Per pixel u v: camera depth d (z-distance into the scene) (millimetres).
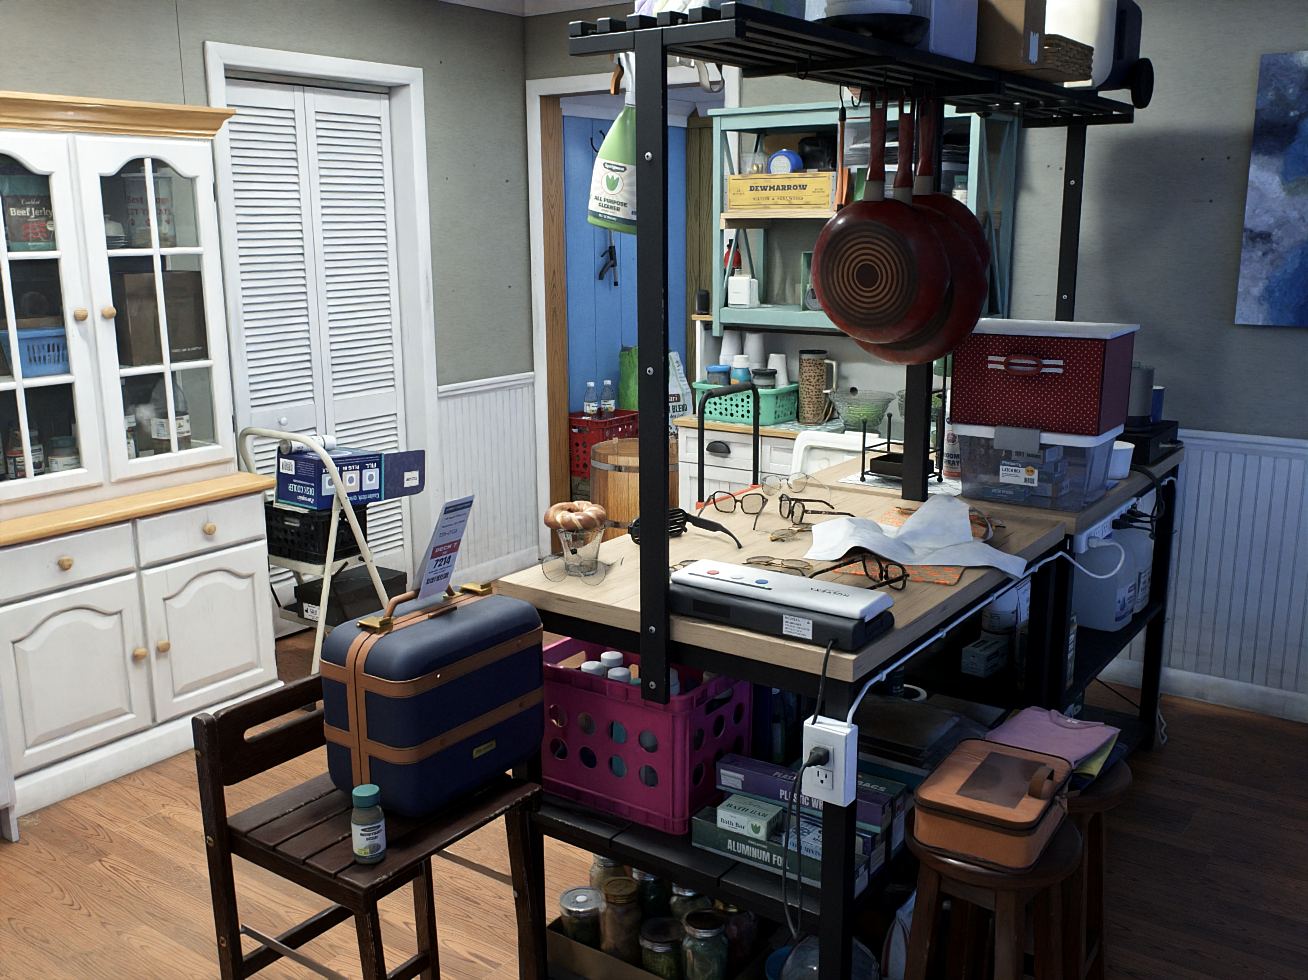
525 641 1999
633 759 2176
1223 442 3715
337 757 1903
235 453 3760
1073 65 2562
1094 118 3338
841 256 2337
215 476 3712
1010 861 1710
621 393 5785
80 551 3247
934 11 2214
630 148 1894
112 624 3353
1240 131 3551
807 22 1834
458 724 1893
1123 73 3103
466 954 2582
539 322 5234
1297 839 3033
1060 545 2621
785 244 4488
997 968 1784
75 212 3258
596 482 4834
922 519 2366
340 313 4568
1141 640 3980
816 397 4249
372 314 4685
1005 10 2360
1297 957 2552
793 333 4210
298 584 4292
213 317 3615
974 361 2690
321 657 1886
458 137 4789
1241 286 3590
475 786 1951
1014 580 2367
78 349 3289
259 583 3733
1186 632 3893
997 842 1715
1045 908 1868
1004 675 2887
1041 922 1878
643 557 1943
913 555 2280
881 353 2503
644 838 2140
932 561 2225
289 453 3887
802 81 4331
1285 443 3610
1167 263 3732
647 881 2379
